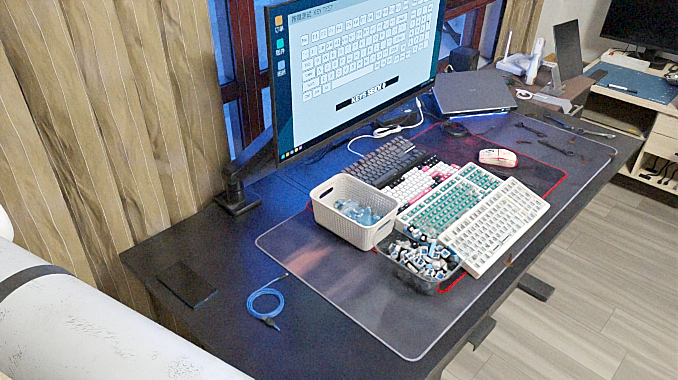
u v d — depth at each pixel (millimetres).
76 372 361
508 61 2434
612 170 1683
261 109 1764
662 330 2074
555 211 1499
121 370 355
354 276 1276
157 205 1379
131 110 1209
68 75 1065
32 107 1094
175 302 1206
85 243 1335
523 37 2732
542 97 2196
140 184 1316
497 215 1428
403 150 1695
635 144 1817
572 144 1807
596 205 2726
